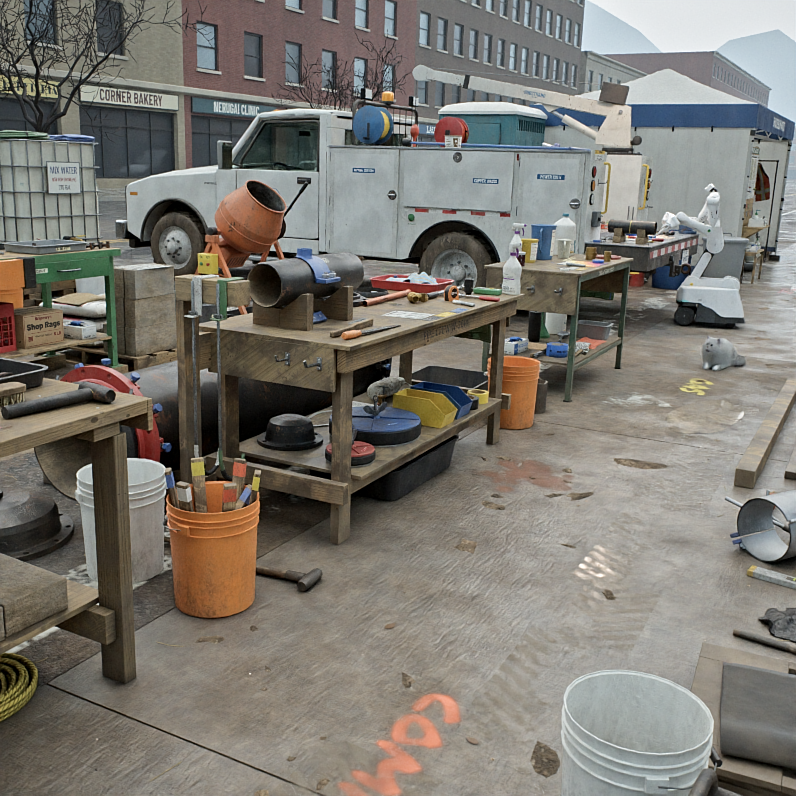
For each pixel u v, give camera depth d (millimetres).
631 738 2042
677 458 4743
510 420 5156
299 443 3858
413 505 3973
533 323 6475
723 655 2630
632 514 3949
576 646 2841
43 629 2391
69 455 3712
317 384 3362
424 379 5986
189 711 2447
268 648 2774
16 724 2370
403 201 9037
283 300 3466
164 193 10701
